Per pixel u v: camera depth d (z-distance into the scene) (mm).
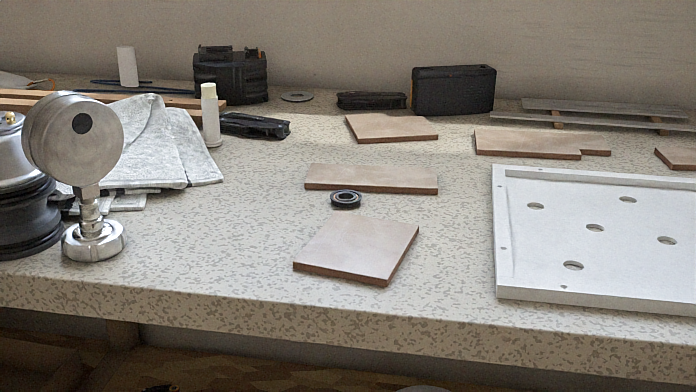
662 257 641
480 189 786
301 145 907
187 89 1121
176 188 769
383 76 1131
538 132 936
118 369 1343
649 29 1031
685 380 541
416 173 805
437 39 1091
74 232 644
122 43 1186
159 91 1111
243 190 778
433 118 1010
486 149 877
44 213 663
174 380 1316
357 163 853
